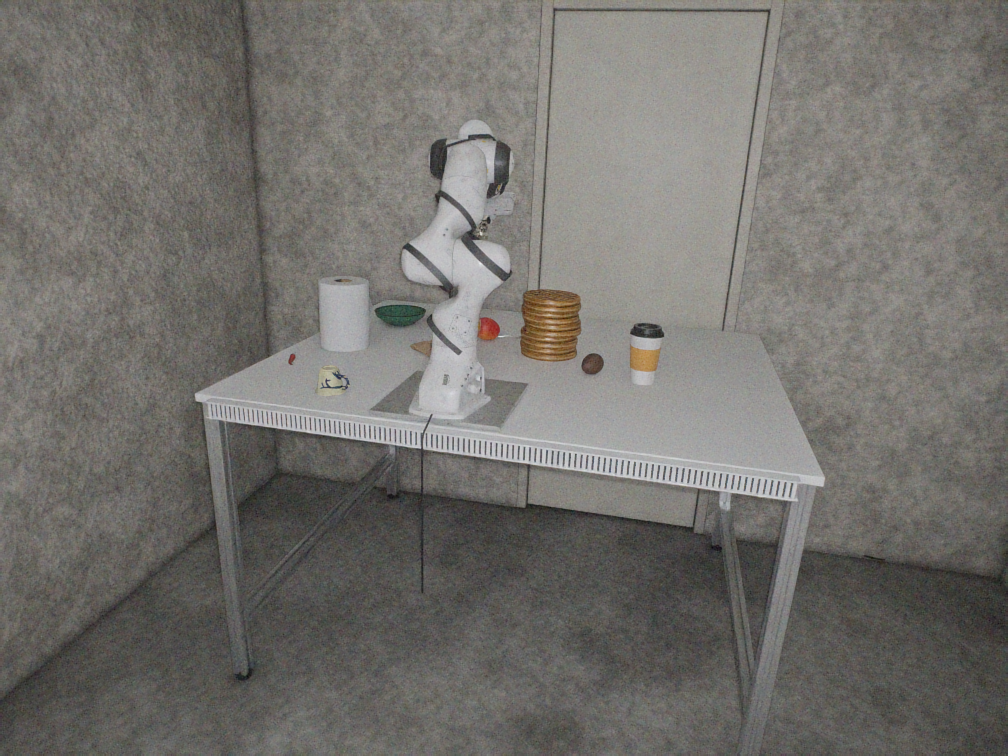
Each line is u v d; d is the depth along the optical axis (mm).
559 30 2365
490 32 2386
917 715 1923
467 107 2482
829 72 2198
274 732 1780
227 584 1843
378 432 1534
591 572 2522
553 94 2435
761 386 1889
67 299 1920
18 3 1679
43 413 1882
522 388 1756
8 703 1831
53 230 1850
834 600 2418
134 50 2058
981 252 2262
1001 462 2456
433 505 2946
